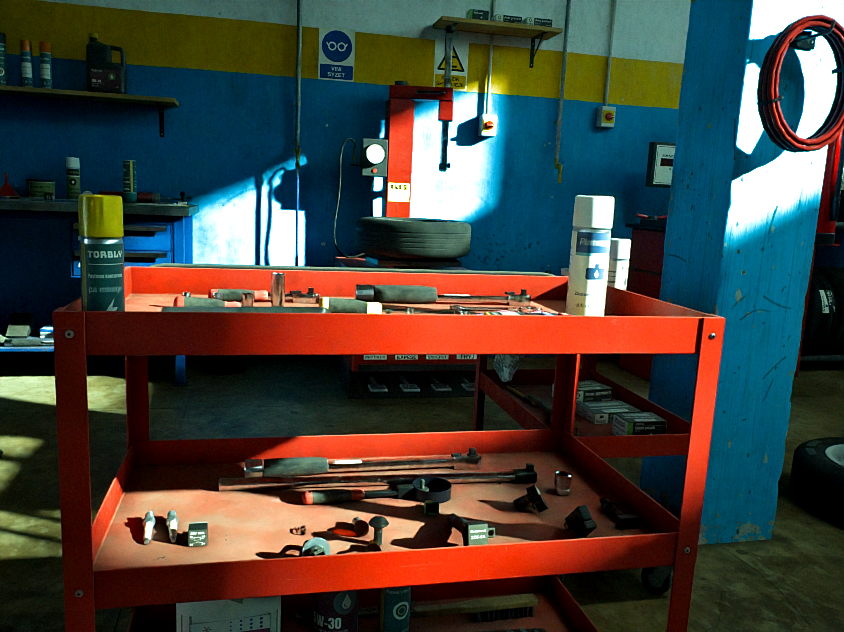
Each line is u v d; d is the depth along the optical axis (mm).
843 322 4366
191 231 3928
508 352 985
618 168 4490
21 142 3741
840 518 2305
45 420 2976
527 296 1406
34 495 2273
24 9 3638
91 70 3586
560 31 4033
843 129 2083
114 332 868
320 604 1366
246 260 4096
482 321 969
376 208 4205
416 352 956
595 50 4323
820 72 1966
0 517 2117
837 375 4507
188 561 1047
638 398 2074
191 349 892
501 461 1504
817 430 3347
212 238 4034
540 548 1051
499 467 1470
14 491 2295
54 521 2108
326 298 1185
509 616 1524
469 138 4251
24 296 3876
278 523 1179
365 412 3290
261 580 966
